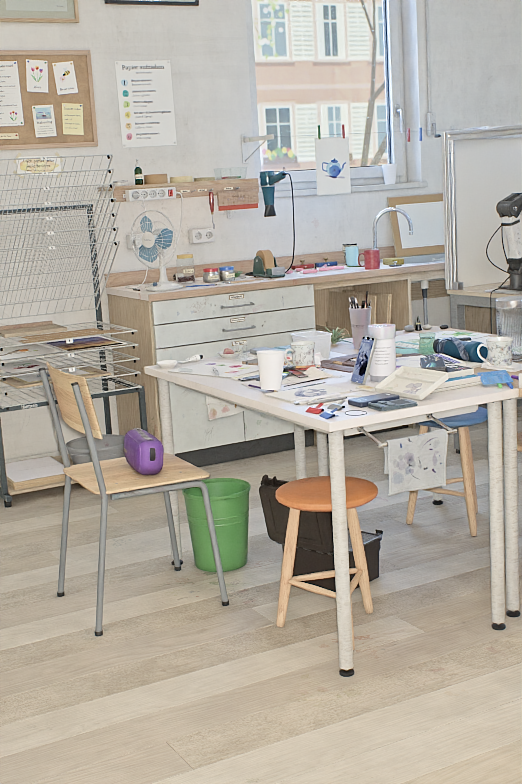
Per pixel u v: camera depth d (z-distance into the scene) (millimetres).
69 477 3829
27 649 3464
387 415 3048
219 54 5841
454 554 4085
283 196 6114
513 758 2665
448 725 2840
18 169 5420
